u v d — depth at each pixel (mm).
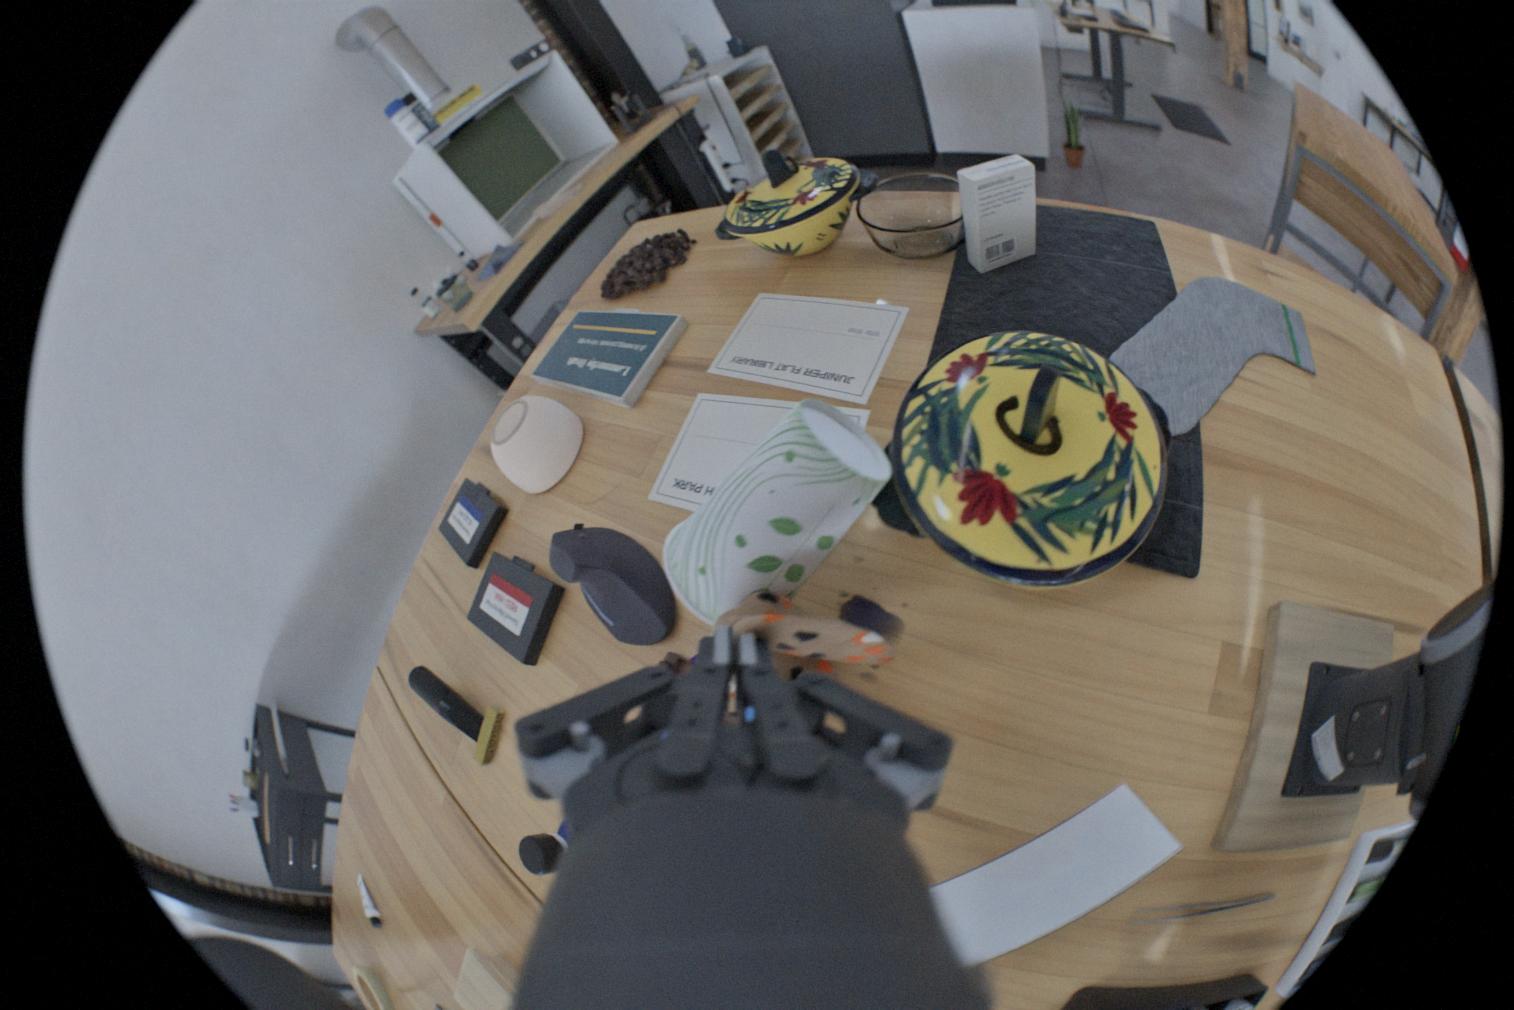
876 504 222
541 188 1445
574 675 304
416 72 800
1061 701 186
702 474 344
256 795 627
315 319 962
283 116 527
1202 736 136
